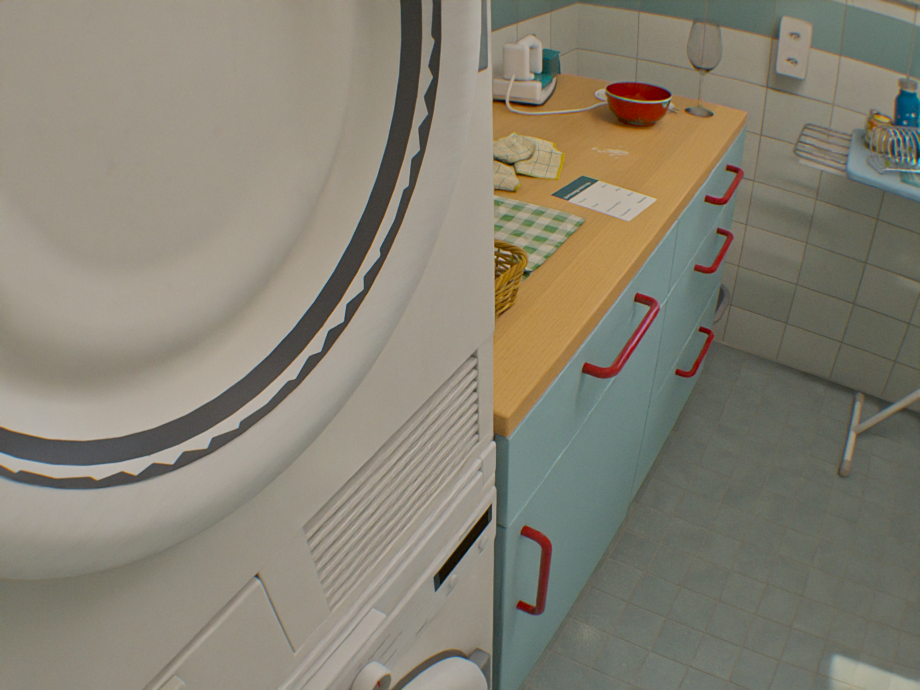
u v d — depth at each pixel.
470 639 0.925
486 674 0.950
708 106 1.558
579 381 0.932
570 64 2.025
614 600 1.571
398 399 0.553
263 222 0.349
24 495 0.232
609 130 1.409
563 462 0.992
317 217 0.391
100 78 0.241
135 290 0.294
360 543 0.581
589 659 1.449
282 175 0.352
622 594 1.583
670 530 1.724
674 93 1.943
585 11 1.941
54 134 0.233
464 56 0.392
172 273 0.312
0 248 0.225
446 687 0.777
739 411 2.056
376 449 0.547
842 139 1.596
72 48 0.224
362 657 0.635
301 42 0.331
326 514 0.519
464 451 0.703
